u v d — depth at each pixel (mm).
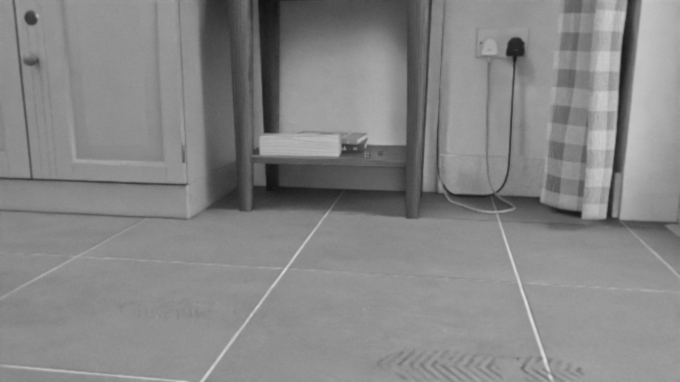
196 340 933
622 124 1638
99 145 1601
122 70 1550
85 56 1558
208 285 1155
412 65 1541
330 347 912
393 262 1287
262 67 1876
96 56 1553
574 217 1650
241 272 1224
